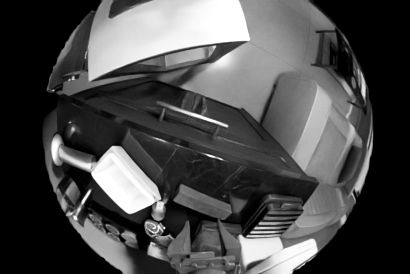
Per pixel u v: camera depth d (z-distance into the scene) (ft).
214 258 0.465
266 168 1.026
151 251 1.160
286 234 1.930
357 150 2.562
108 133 0.870
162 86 2.882
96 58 0.804
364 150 2.674
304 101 2.141
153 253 1.152
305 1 2.617
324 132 2.343
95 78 0.853
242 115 2.951
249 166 0.973
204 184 0.998
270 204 0.963
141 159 0.930
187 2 0.732
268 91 3.758
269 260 0.585
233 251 0.522
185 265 0.459
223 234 0.629
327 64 2.962
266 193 1.052
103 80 3.475
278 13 3.032
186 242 0.618
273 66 3.557
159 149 0.912
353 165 2.616
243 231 1.057
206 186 1.004
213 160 0.944
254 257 0.832
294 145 2.145
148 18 0.754
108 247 1.025
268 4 2.941
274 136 2.779
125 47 0.808
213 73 3.597
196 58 3.471
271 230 1.021
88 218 1.210
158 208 0.983
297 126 2.191
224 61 3.513
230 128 1.861
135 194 0.930
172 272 1.133
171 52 0.924
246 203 1.072
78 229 0.837
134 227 1.168
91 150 0.904
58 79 1.300
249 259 0.809
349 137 2.719
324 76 3.606
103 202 1.069
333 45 2.712
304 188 1.075
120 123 0.863
